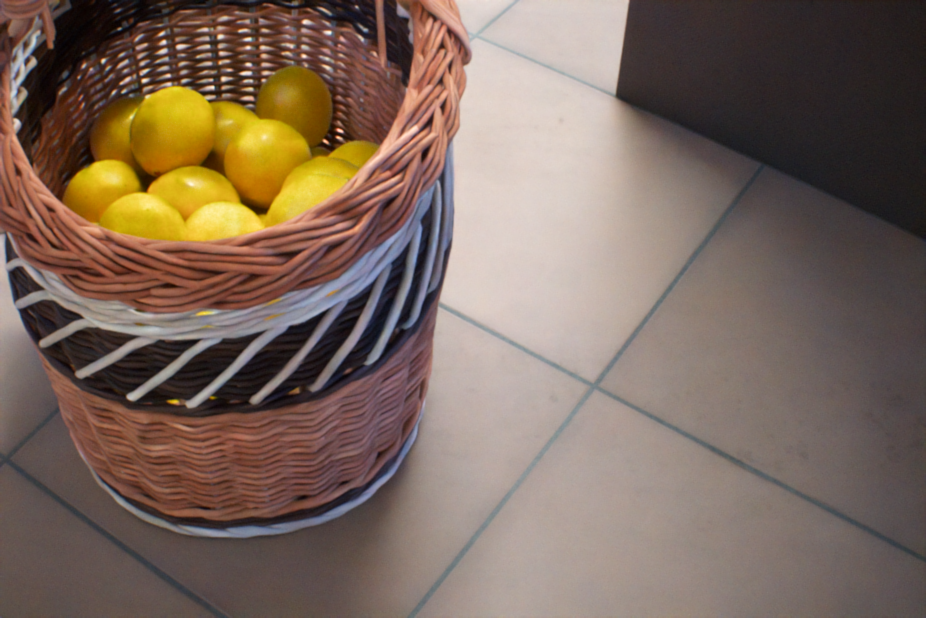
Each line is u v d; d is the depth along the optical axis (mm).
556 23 1256
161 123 897
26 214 646
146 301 633
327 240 642
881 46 988
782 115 1087
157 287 631
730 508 887
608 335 990
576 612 829
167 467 782
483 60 1211
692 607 834
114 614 811
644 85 1155
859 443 928
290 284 640
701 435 929
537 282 1023
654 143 1142
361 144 945
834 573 853
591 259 1043
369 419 795
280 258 635
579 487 895
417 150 680
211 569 838
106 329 677
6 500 864
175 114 900
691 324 1000
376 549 856
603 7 1279
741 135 1126
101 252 630
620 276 1031
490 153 1123
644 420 936
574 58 1219
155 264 624
